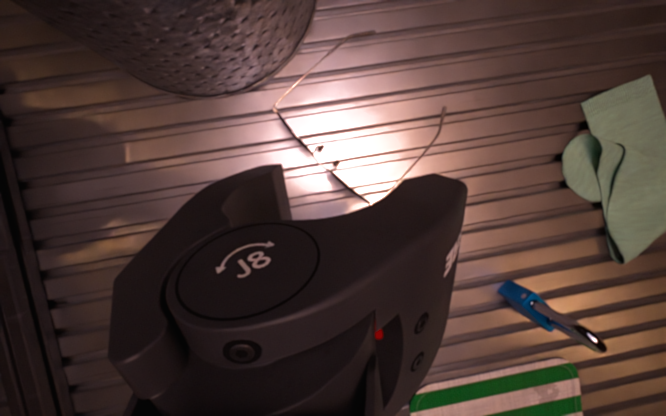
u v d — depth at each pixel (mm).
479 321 337
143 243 304
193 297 71
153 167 312
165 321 65
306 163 311
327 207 316
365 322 76
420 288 92
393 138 316
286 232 91
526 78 335
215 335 63
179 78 245
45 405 280
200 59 216
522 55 321
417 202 103
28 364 274
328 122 310
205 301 69
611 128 331
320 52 305
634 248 327
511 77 330
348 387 70
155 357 62
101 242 301
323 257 79
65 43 288
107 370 310
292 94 306
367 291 73
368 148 315
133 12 153
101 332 307
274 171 153
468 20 314
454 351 337
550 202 334
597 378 353
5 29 282
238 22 194
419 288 91
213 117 301
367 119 313
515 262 336
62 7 148
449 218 95
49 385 293
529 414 345
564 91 327
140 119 296
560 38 324
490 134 324
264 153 307
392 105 314
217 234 93
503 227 332
